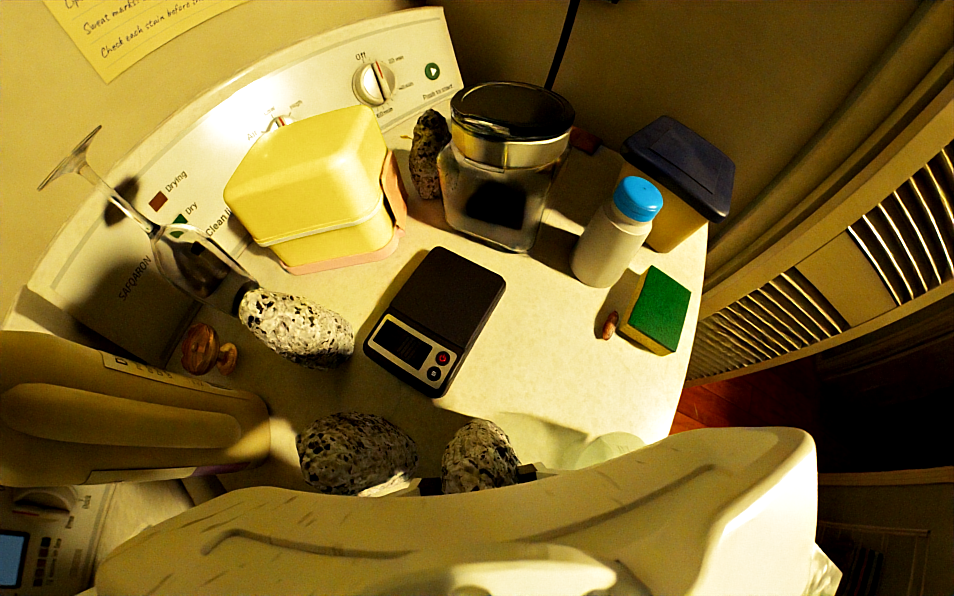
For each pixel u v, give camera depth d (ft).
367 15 0.847
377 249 0.690
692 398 3.804
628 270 0.905
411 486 0.299
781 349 1.649
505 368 0.674
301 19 0.547
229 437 0.225
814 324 1.287
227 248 0.551
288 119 0.573
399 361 0.573
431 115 0.673
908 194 0.408
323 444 0.289
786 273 1.155
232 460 0.266
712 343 2.052
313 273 0.670
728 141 1.154
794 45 0.534
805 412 4.035
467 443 0.401
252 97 0.428
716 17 0.658
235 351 0.474
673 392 0.724
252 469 0.356
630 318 0.728
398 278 0.728
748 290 1.401
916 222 0.415
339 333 0.526
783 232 1.116
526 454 0.581
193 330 0.351
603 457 0.605
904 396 2.483
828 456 3.533
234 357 0.464
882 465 3.199
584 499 0.194
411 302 0.642
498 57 1.368
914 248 0.485
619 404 0.681
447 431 0.571
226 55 0.345
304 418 0.483
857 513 1.576
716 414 3.729
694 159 0.769
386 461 0.381
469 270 0.718
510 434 0.598
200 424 0.168
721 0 0.573
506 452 0.419
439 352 0.604
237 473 0.327
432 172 0.777
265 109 0.498
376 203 0.573
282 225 0.456
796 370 4.537
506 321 0.735
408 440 0.515
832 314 1.114
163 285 0.318
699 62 0.899
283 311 0.381
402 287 0.655
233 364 0.455
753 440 0.179
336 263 0.660
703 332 2.050
